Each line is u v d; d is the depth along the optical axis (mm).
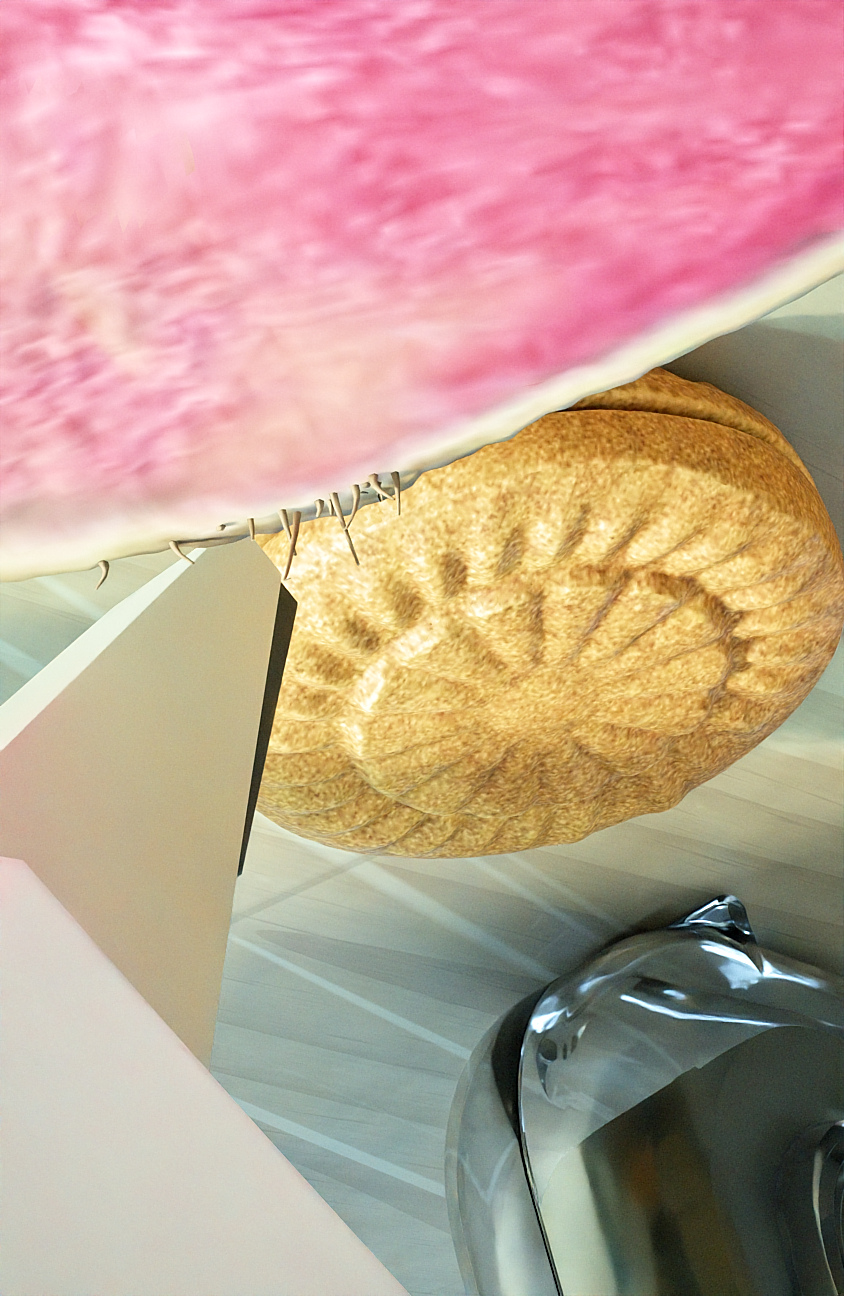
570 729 171
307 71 81
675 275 90
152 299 88
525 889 217
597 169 86
